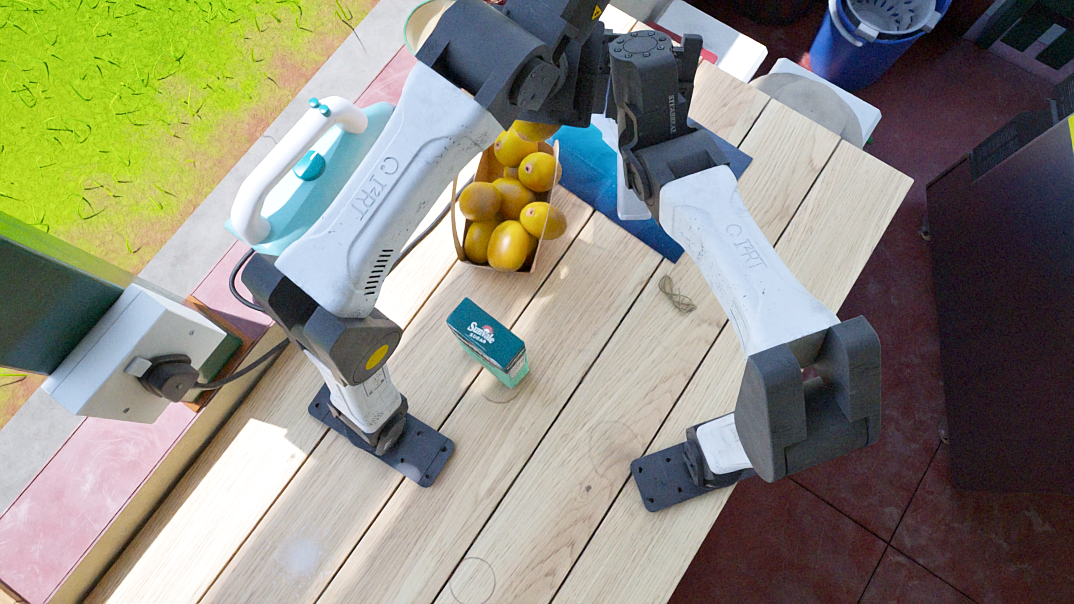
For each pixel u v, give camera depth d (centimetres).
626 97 61.6
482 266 89.7
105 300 59.6
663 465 87.2
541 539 85.9
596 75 64.2
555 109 63.4
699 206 55.2
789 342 47.2
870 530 159.4
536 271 95.5
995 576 156.3
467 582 84.6
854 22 167.7
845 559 157.6
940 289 165.9
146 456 82.4
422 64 45.8
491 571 84.9
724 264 52.0
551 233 85.8
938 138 186.8
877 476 162.6
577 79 64.1
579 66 64.1
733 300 51.6
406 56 97.4
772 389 45.7
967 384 152.6
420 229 97.4
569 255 96.1
